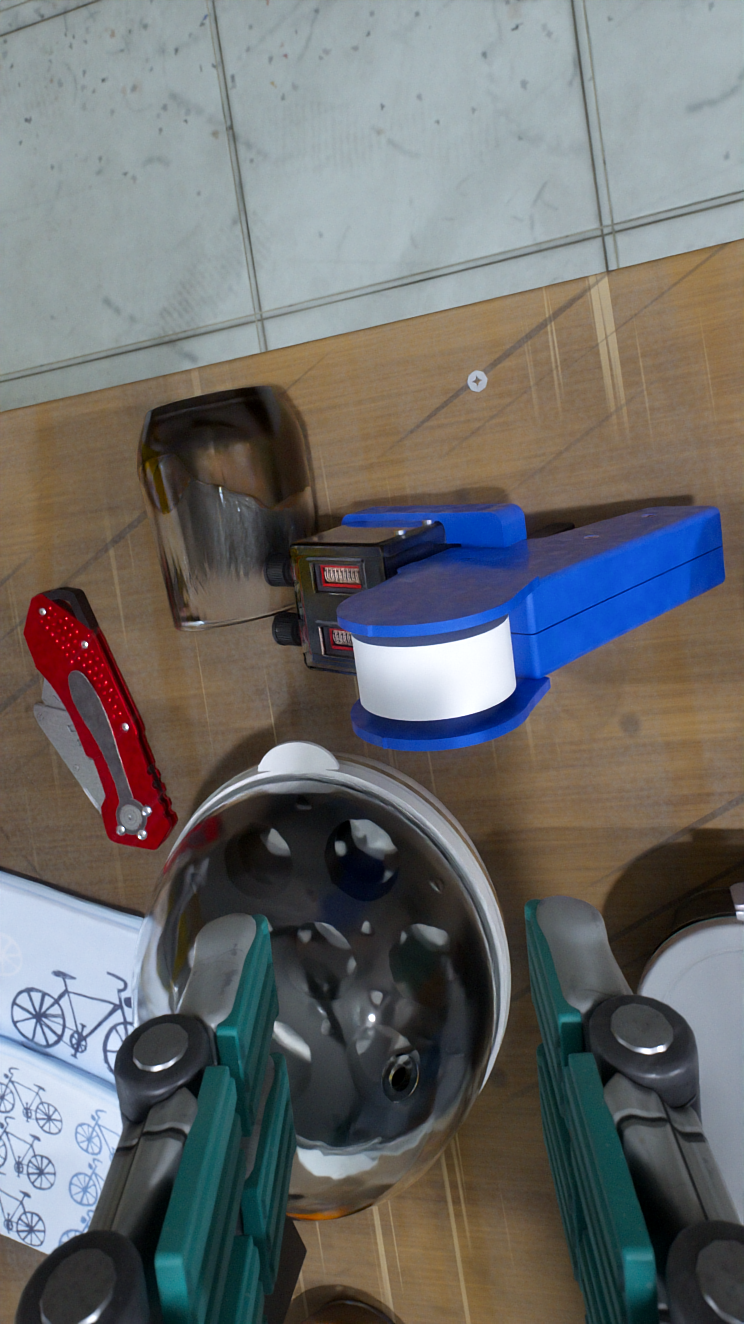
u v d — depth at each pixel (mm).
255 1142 158
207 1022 146
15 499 527
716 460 420
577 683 444
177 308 1394
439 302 1281
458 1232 480
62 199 1437
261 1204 151
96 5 1399
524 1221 469
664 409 425
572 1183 146
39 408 518
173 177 1382
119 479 507
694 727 430
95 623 514
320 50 1306
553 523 439
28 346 1472
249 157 1346
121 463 506
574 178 1221
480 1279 478
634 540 343
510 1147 469
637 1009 137
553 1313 468
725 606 423
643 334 425
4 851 544
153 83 1381
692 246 1186
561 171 1225
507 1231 472
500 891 461
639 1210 111
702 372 419
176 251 1388
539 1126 464
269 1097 167
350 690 477
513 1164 469
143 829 504
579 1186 131
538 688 297
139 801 504
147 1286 120
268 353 478
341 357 466
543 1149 464
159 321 1404
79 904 521
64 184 1434
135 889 521
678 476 425
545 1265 468
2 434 526
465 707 273
